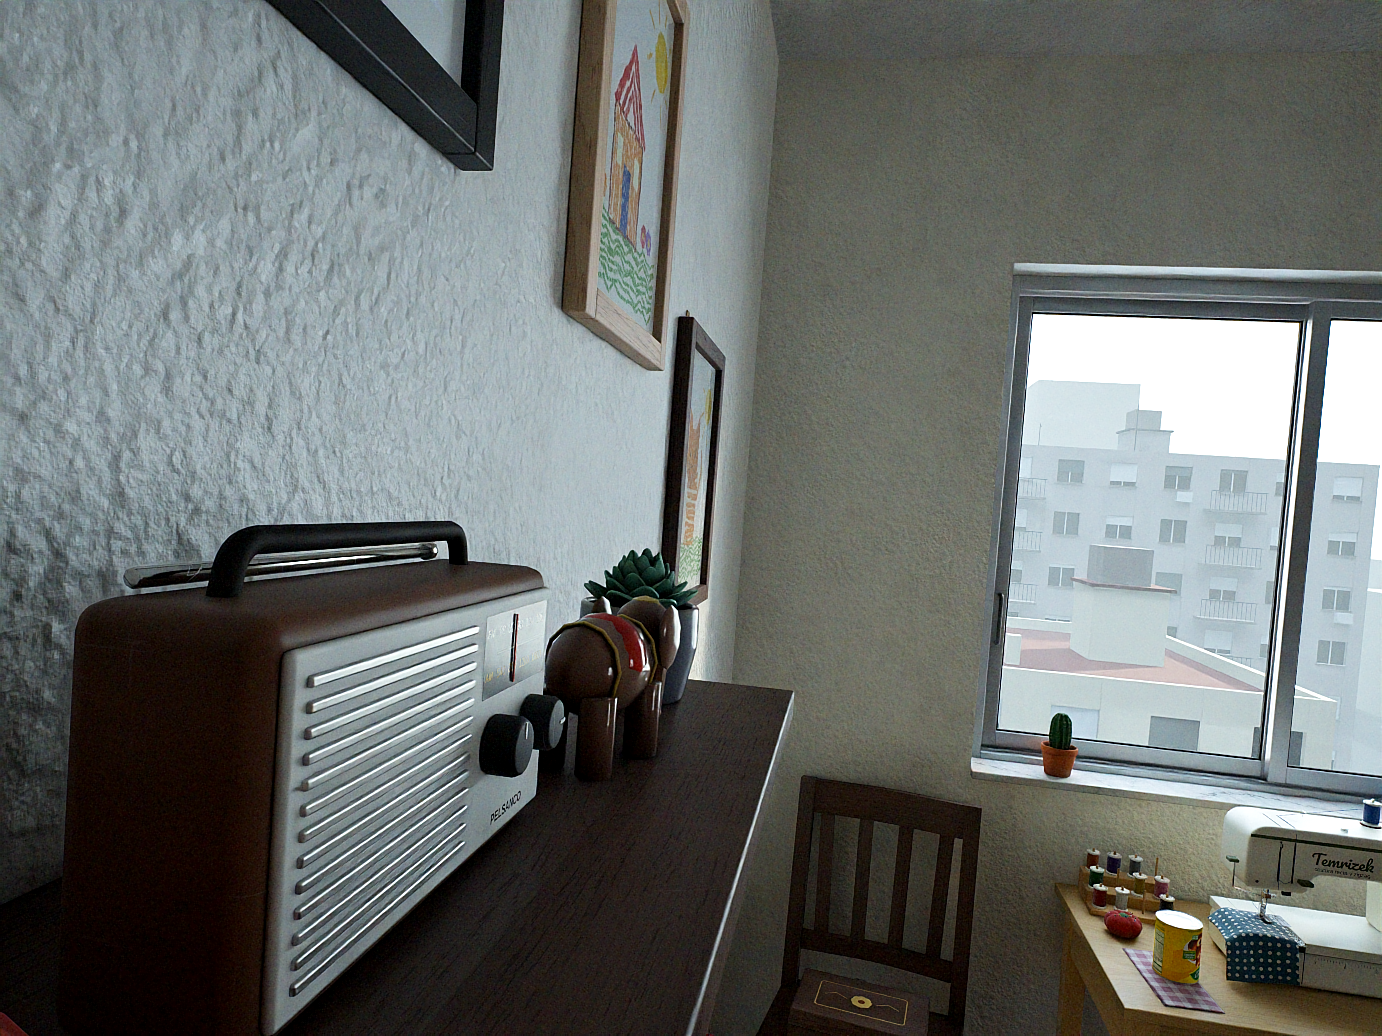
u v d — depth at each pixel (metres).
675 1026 0.235
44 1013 0.221
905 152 2.074
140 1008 0.203
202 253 0.337
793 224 2.124
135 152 0.302
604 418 0.893
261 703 0.199
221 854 0.199
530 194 0.654
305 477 0.411
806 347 2.124
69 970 0.207
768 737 0.535
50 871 0.292
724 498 1.798
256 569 0.259
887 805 2.025
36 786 0.284
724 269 1.568
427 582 0.289
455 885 0.308
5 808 0.274
